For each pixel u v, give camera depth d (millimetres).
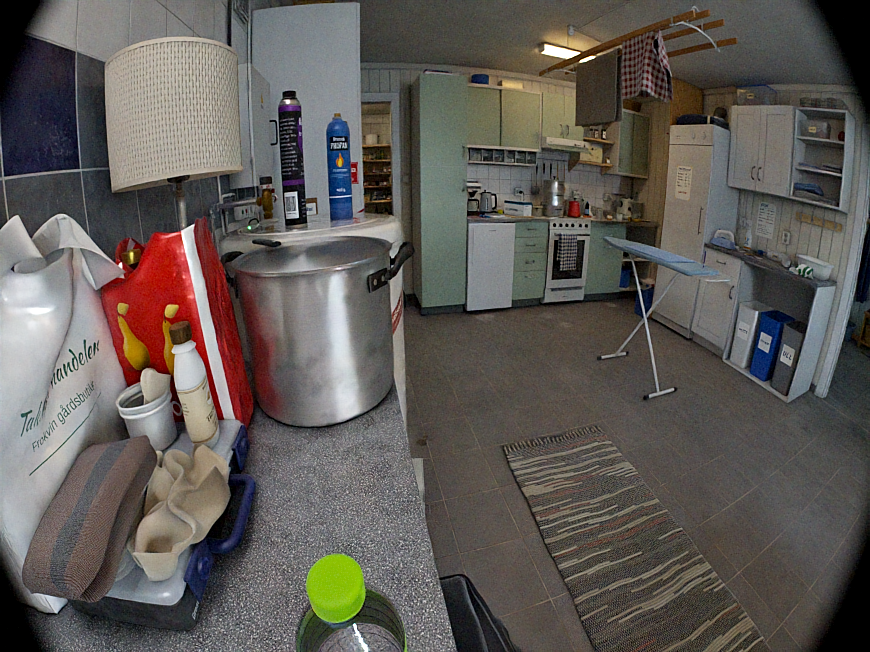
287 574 354
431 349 3168
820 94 1710
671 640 938
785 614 839
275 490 467
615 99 2012
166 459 364
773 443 1738
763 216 2597
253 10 1431
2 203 273
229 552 349
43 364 257
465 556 1396
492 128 3651
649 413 2207
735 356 2685
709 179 2712
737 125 2496
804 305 2219
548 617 1126
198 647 260
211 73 497
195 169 515
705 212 2821
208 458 411
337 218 1034
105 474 269
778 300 2508
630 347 3128
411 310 4054
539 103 3641
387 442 570
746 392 2303
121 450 302
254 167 1309
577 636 1043
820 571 910
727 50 1934
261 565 359
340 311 550
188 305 446
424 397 2495
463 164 3437
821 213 1954
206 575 298
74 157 429
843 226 1749
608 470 1776
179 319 443
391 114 3666
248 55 1442
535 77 3805
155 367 460
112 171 472
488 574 1314
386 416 633
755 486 1478
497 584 1271
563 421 2203
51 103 347
